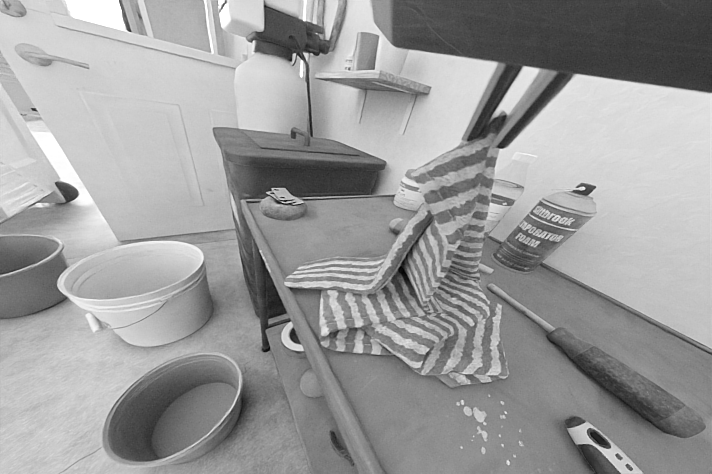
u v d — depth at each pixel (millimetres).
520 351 226
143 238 1242
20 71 711
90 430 563
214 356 597
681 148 273
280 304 894
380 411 159
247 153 457
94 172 952
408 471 134
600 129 324
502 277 342
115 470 514
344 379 174
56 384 630
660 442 173
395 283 246
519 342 236
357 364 186
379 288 218
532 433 163
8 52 680
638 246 315
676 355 259
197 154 1093
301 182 562
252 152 472
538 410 178
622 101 303
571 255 377
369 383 174
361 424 150
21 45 680
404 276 259
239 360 769
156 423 593
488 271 335
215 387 686
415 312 215
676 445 173
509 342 234
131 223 1148
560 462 151
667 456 165
